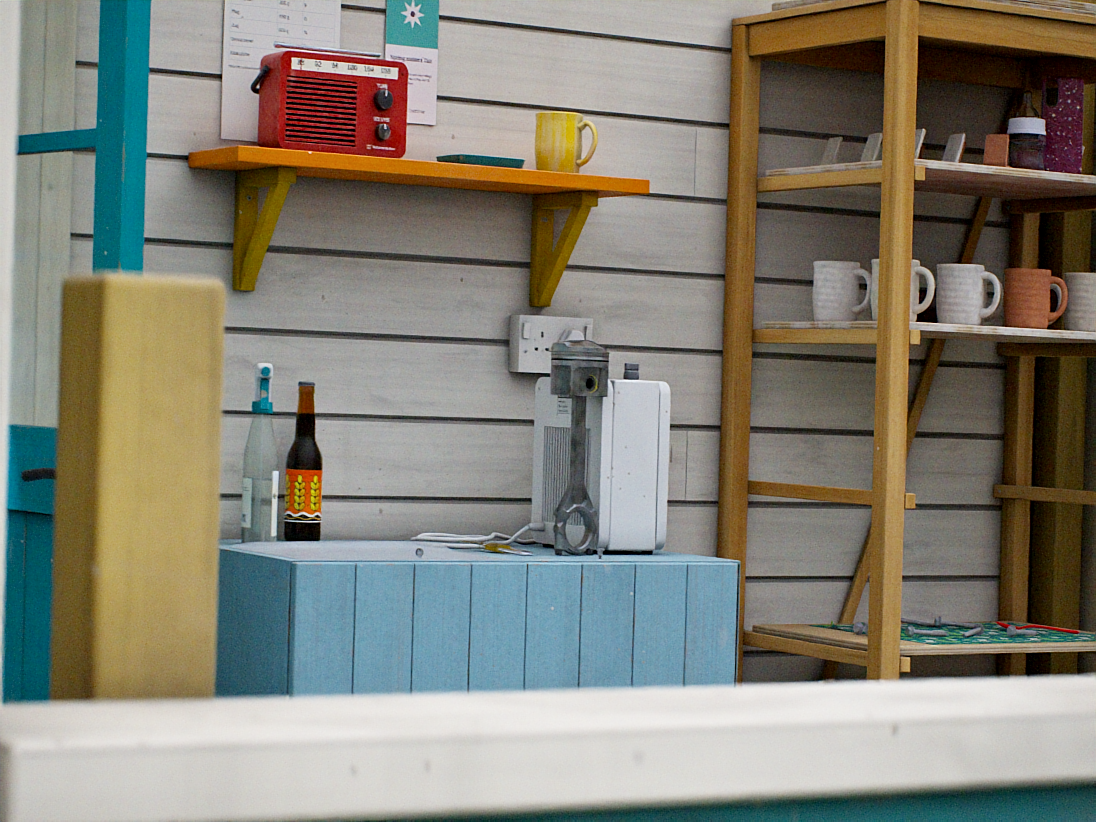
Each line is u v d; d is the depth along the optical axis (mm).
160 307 818
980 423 5312
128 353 813
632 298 4908
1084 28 4783
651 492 4519
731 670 4431
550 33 4815
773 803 842
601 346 4452
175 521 822
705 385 4990
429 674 4154
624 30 4889
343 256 4621
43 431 4004
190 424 823
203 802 734
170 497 821
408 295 4683
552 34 4815
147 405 816
